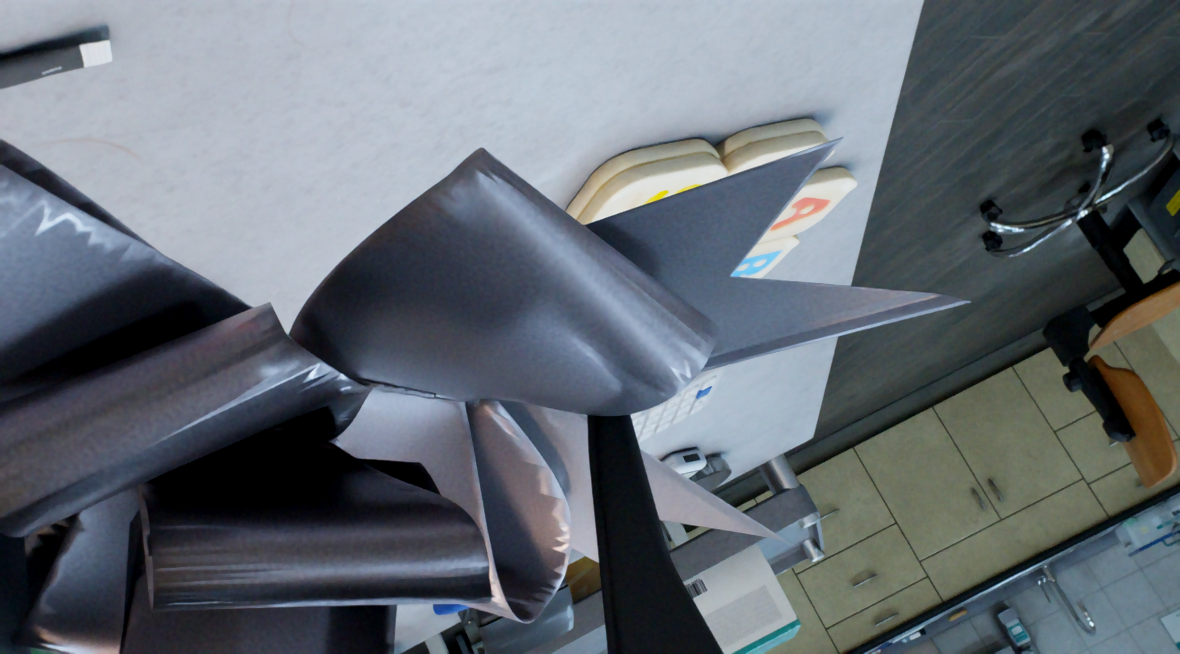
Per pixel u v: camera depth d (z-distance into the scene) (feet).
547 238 0.447
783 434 5.299
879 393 20.623
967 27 10.024
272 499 0.472
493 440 0.618
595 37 2.036
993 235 15.254
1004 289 18.263
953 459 21.323
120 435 0.431
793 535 6.648
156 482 0.486
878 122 2.872
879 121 2.870
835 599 20.921
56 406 0.436
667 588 0.460
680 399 3.908
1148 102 13.773
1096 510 20.936
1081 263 19.034
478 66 1.956
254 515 0.461
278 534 0.456
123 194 1.835
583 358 0.473
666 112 2.364
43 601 0.555
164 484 0.484
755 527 0.701
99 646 0.572
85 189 1.787
